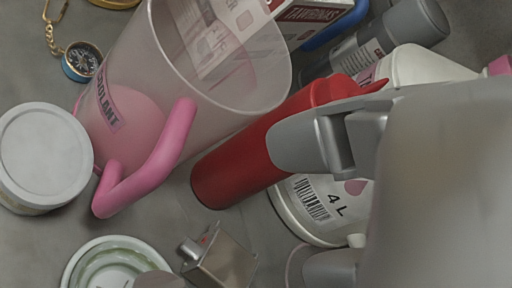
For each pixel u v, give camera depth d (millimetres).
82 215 346
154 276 124
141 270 347
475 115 68
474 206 52
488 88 80
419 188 60
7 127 282
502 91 75
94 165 358
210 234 392
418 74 381
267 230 467
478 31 598
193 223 412
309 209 455
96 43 419
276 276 449
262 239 457
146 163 245
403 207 59
